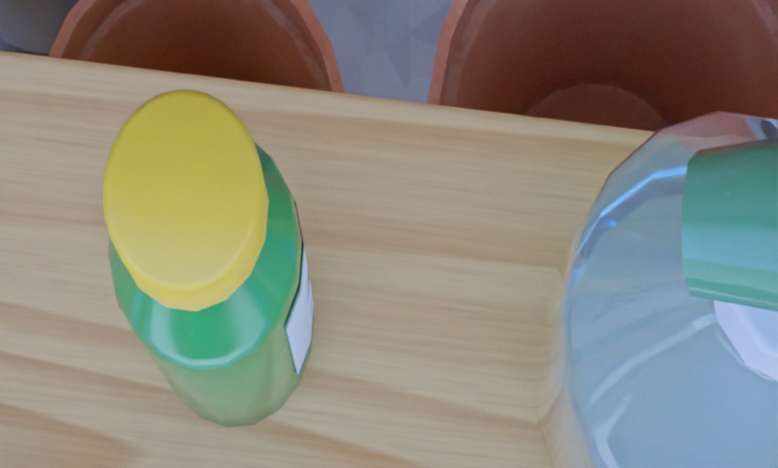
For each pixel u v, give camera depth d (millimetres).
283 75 677
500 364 521
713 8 650
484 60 650
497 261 526
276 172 418
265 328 415
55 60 535
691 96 695
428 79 727
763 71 644
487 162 530
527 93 708
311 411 519
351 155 530
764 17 630
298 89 534
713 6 649
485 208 528
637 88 716
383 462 517
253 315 408
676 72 693
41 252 526
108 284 524
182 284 370
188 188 372
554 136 531
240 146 374
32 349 522
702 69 679
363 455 518
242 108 532
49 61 534
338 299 524
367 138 531
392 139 531
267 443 518
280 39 659
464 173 529
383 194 529
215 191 372
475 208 528
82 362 521
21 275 525
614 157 530
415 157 530
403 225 527
